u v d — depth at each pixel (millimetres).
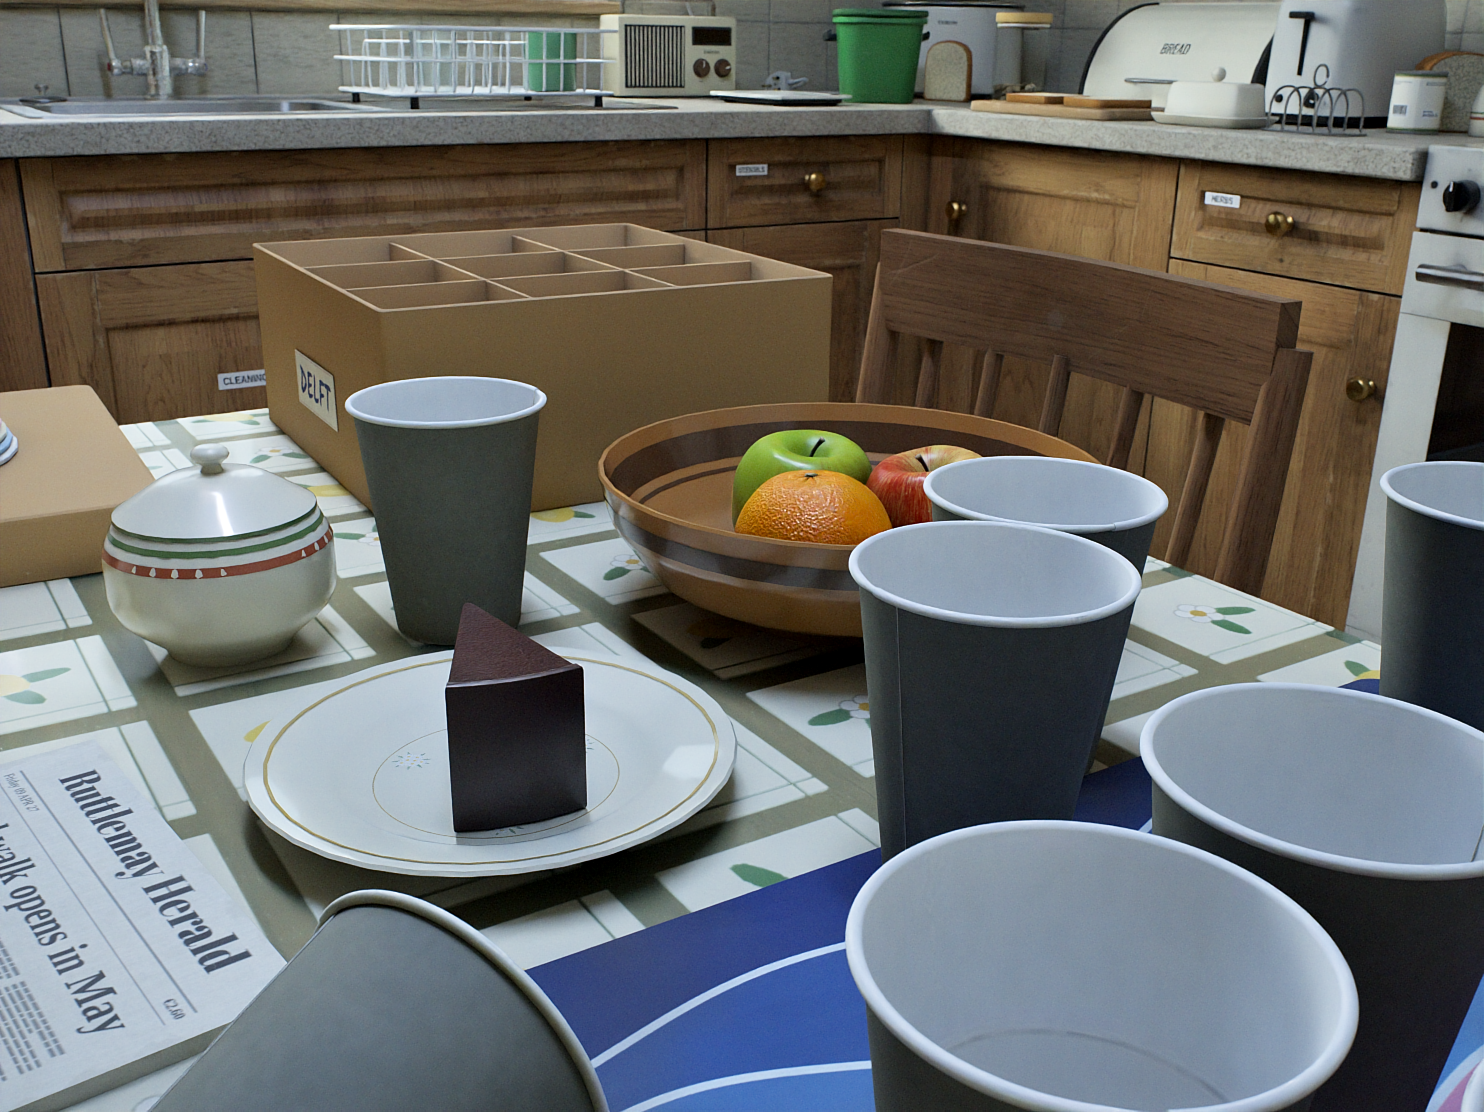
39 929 437
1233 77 2302
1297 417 848
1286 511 2021
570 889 478
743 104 2472
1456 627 516
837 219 2453
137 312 1886
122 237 1849
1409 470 562
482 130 2026
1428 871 284
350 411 628
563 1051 302
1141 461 2232
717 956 436
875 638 437
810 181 2368
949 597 491
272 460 942
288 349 955
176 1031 394
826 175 2416
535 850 468
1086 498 570
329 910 330
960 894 297
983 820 439
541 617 696
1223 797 370
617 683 590
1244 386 863
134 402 1923
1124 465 964
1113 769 554
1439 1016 309
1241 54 2301
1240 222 2003
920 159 2511
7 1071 377
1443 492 570
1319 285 1912
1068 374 1004
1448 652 522
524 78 2361
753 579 606
